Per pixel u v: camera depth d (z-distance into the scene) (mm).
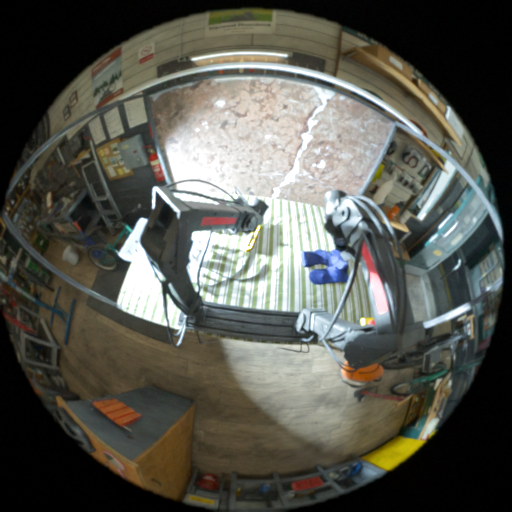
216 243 744
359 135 462
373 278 182
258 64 193
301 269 692
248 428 809
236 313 543
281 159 699
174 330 1261
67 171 768
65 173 776
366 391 875
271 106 451
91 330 1076
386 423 551
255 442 712
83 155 637
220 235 771
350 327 221
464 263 1990
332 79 190
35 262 814
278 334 508
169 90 341
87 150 685
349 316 578
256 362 1166
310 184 806
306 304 608
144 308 558
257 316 540
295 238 783
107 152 807
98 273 1466
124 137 739
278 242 763
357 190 754
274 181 831
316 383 1048
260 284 647
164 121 499
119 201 1443
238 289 632
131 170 1058
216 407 917
